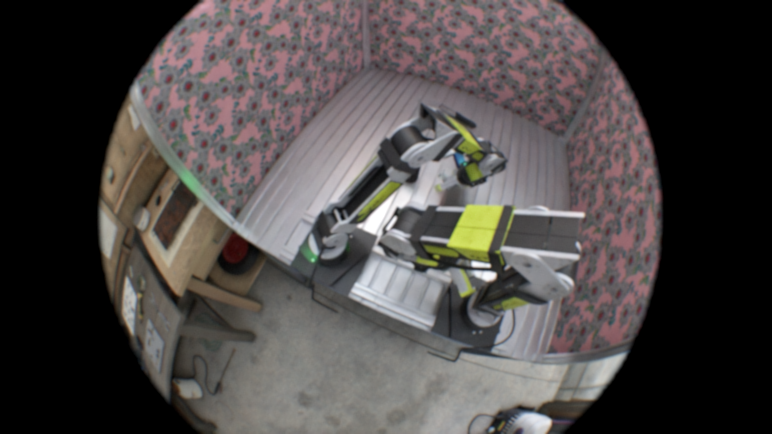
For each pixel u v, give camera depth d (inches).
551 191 32.14
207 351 48.67
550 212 9.40
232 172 26.82
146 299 24.95
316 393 46.68
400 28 35.28
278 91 28.07
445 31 32.40
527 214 10.31
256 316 54.87
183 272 27.27
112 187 18.79
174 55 10.23
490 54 32.41
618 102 15.57
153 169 31.80
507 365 48.45
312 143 35.91
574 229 8.04
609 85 17.22
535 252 8.80
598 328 14.06
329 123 37.87
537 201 31.32
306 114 36.54
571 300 22.24
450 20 29.88
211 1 8.72
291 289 58.43
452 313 23.29
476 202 31.20
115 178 19.32
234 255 53.13
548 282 9.35
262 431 38.76
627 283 11.83
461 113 39.68
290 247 28.64
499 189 32.12
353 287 25.65
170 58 9.95
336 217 21.98
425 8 29.45
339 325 54.75
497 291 15.44
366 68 45.63
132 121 18.94
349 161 34.14
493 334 22.02
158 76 9.86
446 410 44.22
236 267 50.64
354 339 53.28
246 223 30.06
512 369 47.74
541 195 31.78
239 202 30.18
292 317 55.28
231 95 21.10
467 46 33.25
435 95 41.52
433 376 48.81
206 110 18.79
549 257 8.28
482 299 18.58
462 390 46.55
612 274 15.40
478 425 40.84
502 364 48.75
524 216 10.40
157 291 26.06
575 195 30.12
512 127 38.23
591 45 15.82
